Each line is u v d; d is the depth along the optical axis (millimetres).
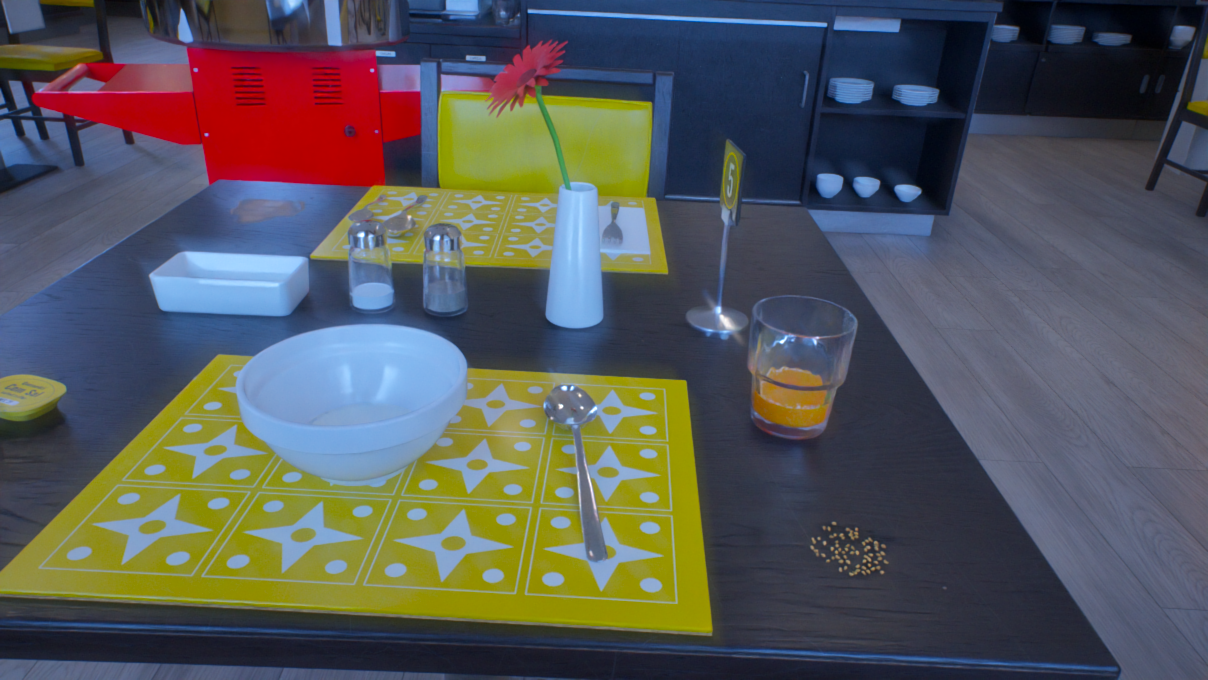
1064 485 1905
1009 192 4139
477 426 608
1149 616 1544
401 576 467
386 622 443
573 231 740
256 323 756
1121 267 3227
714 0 3063
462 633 439
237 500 521
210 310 765
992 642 450
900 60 3508
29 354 687
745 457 597
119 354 693
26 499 522
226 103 1603
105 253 890
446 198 1103
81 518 500
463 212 1054
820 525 532
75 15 7436
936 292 2918
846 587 482
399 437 494
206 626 437
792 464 591
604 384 673
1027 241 3464
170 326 743
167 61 6479
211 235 953
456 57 3160
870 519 539
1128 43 5380
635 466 572
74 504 512
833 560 502
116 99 1548
